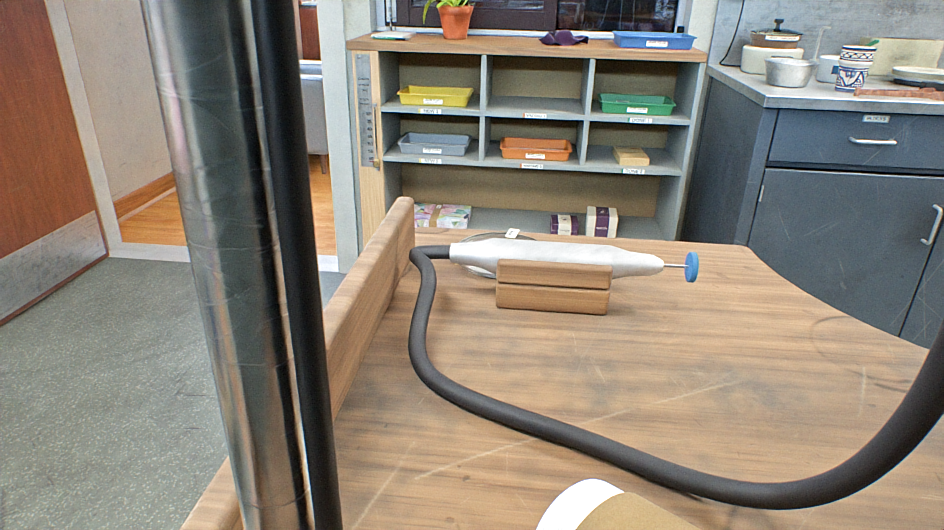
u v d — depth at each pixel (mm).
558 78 2152
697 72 1837
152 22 83
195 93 86
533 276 422
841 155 1603
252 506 121
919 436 197
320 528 124
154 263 2618
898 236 1679
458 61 2162
